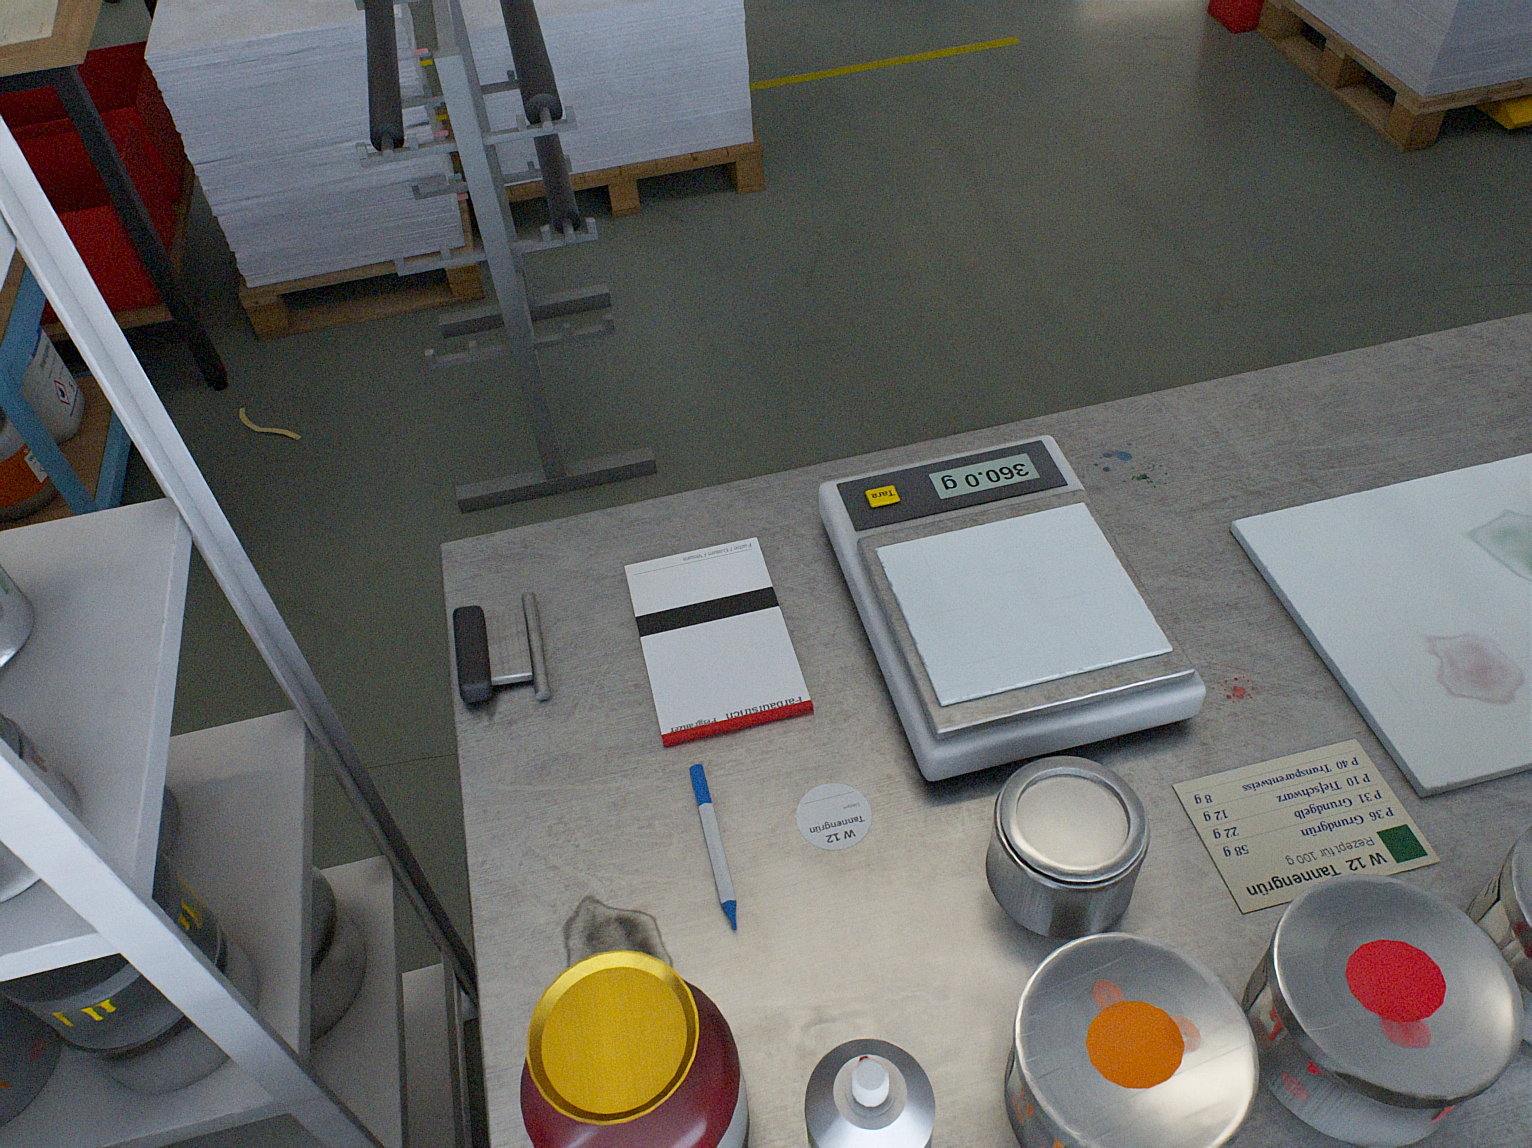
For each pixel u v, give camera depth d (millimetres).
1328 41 3270
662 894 854
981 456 1062
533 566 1075
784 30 3789
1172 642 897
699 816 894
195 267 3088
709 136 3040
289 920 1056
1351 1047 668
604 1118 609
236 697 2141
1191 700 889
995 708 868
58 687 861
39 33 2167
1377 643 946
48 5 2251
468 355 2169
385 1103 1239
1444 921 712
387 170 2655
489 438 2568
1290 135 3181
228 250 3132
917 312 2769
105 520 975
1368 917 717
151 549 949
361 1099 1243
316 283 2782
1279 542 1023
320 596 2291
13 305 2094
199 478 986
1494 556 998
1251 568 1021
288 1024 993
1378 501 1047
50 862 662
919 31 3725
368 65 2026
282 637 1138
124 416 897
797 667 971
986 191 3093
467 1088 1561
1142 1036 679
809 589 1037
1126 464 1114
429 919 1532
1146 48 3557
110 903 703
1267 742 906
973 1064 762
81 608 911
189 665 2197
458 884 1866
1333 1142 718
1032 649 895
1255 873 834
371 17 2137
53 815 635
